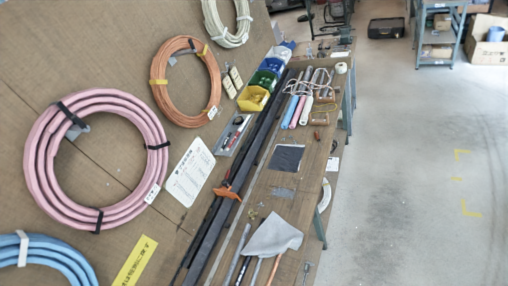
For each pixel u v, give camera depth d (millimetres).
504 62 2213
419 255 1443
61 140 587
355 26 3966
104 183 712
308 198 1086
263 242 983
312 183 1133
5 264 425
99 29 644
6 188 474
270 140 1433
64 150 597
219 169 1267
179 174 1007
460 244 1384
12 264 483
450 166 1764
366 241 1633
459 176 1683
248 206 1166
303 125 1429
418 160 1906
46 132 512
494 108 1947
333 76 1673
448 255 1372
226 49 1224
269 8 5884
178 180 1004
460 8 2395
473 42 2301
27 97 502
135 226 825
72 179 621
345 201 1899
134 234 823
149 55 817
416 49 2743
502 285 1137
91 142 665
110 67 693
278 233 1014
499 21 2119
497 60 2237
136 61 773
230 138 1251
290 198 1118
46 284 555
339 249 1662
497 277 1174
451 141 1905
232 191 1235
